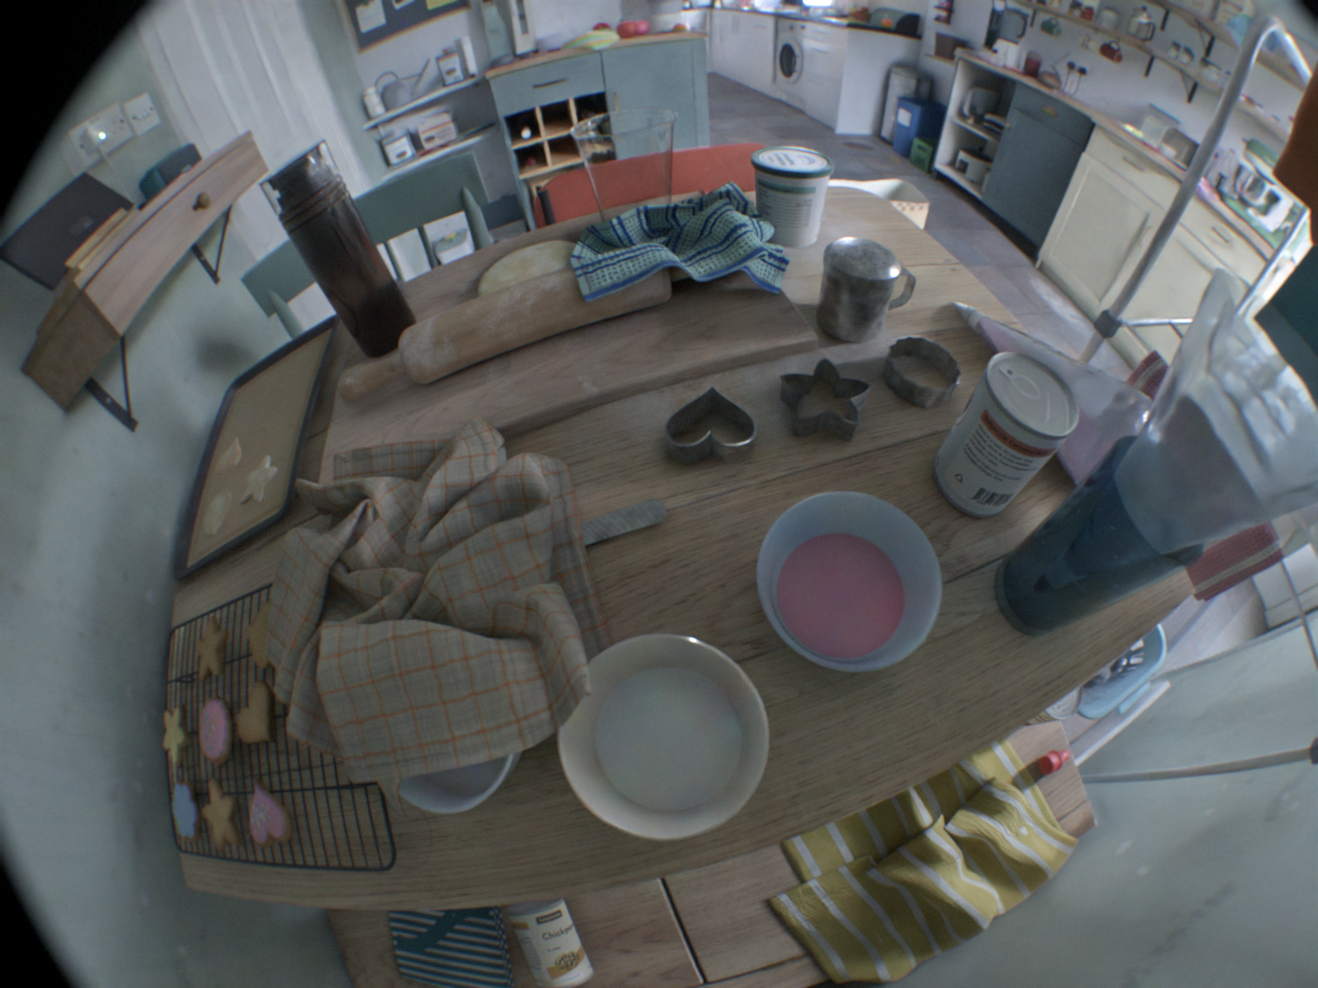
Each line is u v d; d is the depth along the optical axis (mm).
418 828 246
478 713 234
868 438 374
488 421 367
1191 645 990
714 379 402
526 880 237
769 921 452
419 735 224
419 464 354
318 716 234
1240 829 234
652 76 1171
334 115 756
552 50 1008
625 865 245
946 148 1989
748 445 350
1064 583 270
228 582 323
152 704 271
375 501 294
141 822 179
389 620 267
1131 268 1245
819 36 2008
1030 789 502
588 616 313
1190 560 384
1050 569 277
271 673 287
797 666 299
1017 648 298
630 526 332
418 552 284
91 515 215
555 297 362
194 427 437
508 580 283
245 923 255
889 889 458
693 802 245
